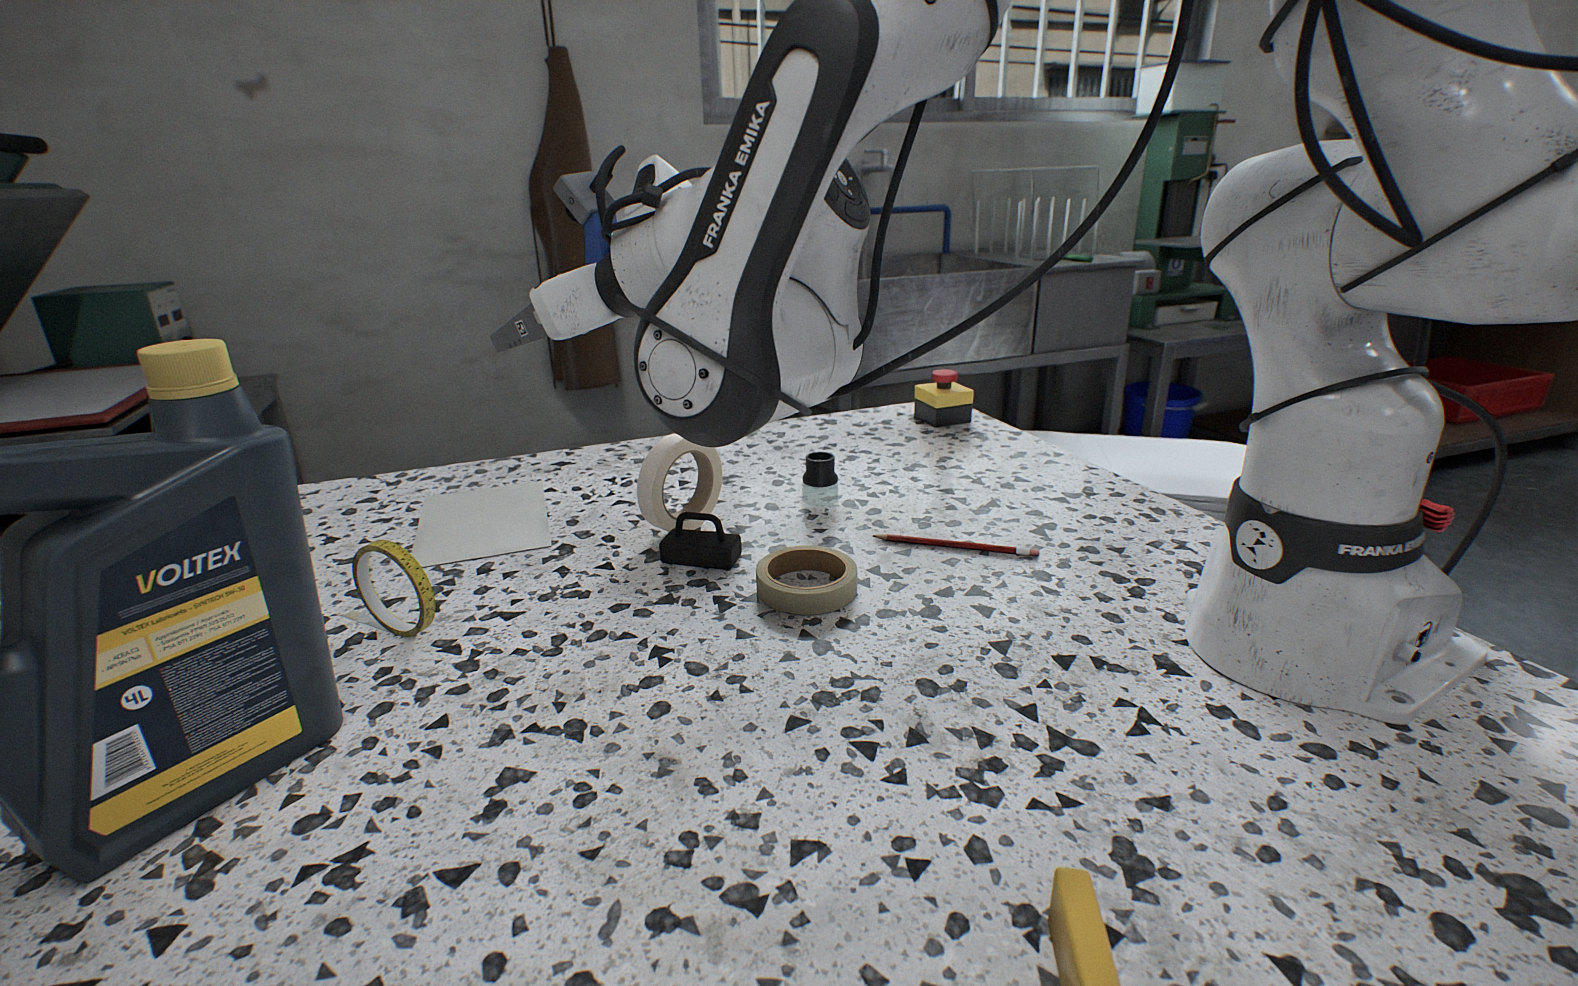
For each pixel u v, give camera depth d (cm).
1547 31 304.9
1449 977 37.1
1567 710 54.7
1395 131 42.2
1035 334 211.5
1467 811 46.5
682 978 38.2
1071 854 44.4
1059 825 46.4
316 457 211.4
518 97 198.0
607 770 51.9
